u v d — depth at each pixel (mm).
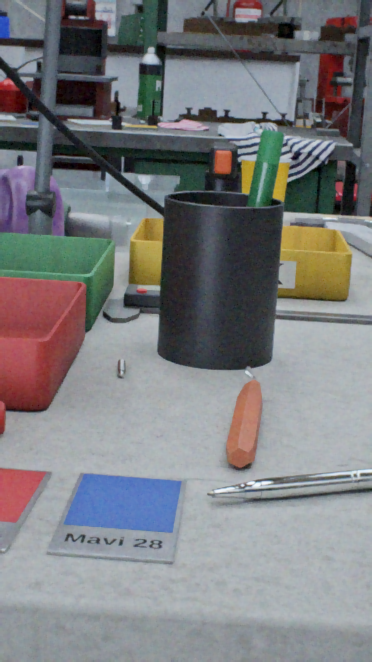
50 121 902
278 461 515
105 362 662
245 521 446
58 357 589
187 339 660
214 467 503
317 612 375
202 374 649
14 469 483
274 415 581
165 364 665
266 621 371
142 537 422
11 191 1091
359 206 2824
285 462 514
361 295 897
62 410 570
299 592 389
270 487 464
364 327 788
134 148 2618
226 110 3501
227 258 642
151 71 3058
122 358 673
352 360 698
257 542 427
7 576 388
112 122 2654
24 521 434
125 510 446
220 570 402
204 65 4494
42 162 957
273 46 3171
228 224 637
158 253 864
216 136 2610
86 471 489
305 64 6270
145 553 409
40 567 397
